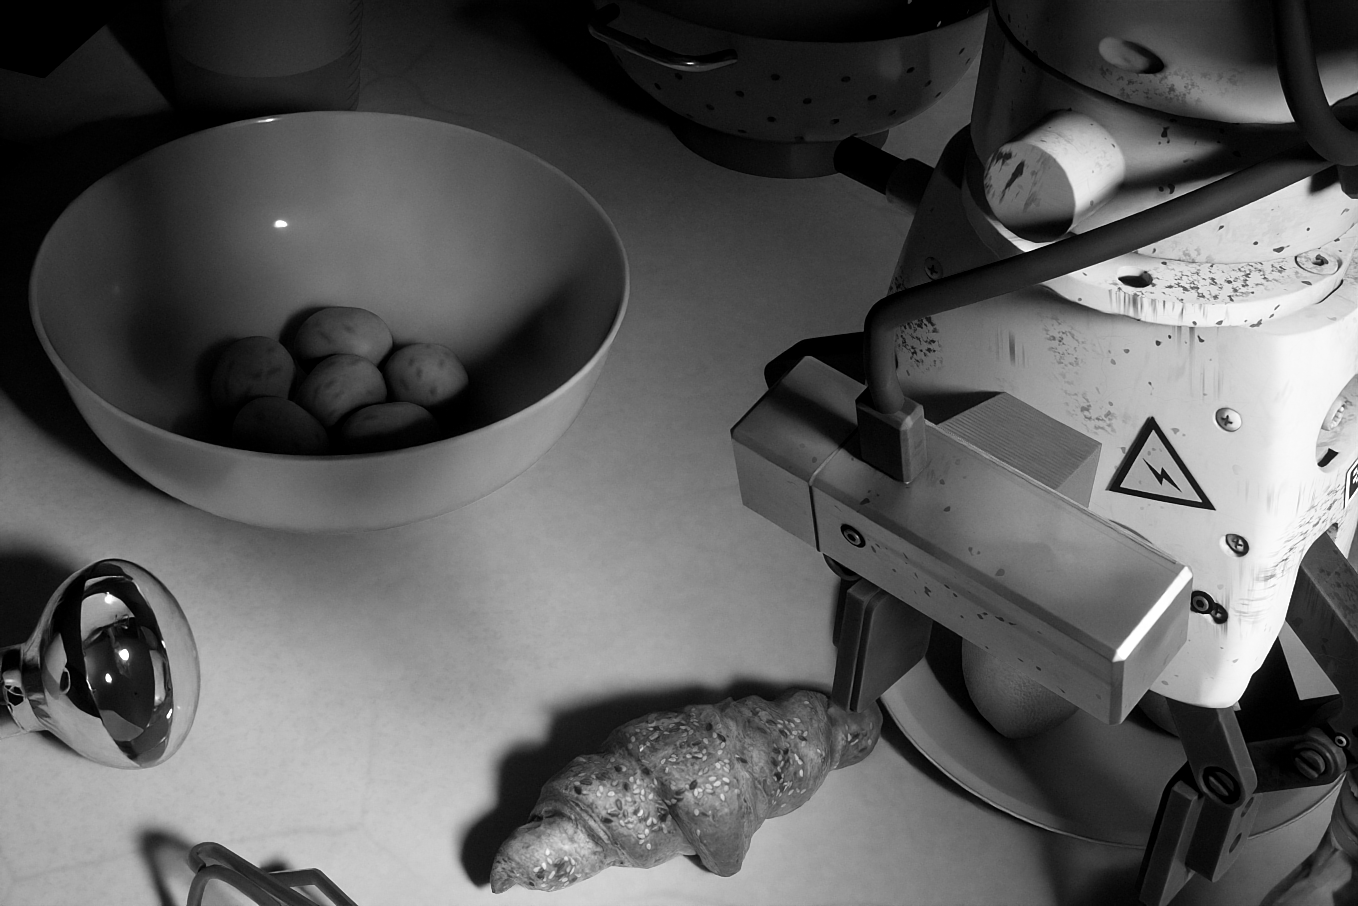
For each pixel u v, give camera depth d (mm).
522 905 801
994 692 847
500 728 866
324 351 993
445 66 1247
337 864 810
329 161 1033
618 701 881
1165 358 410
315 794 835
